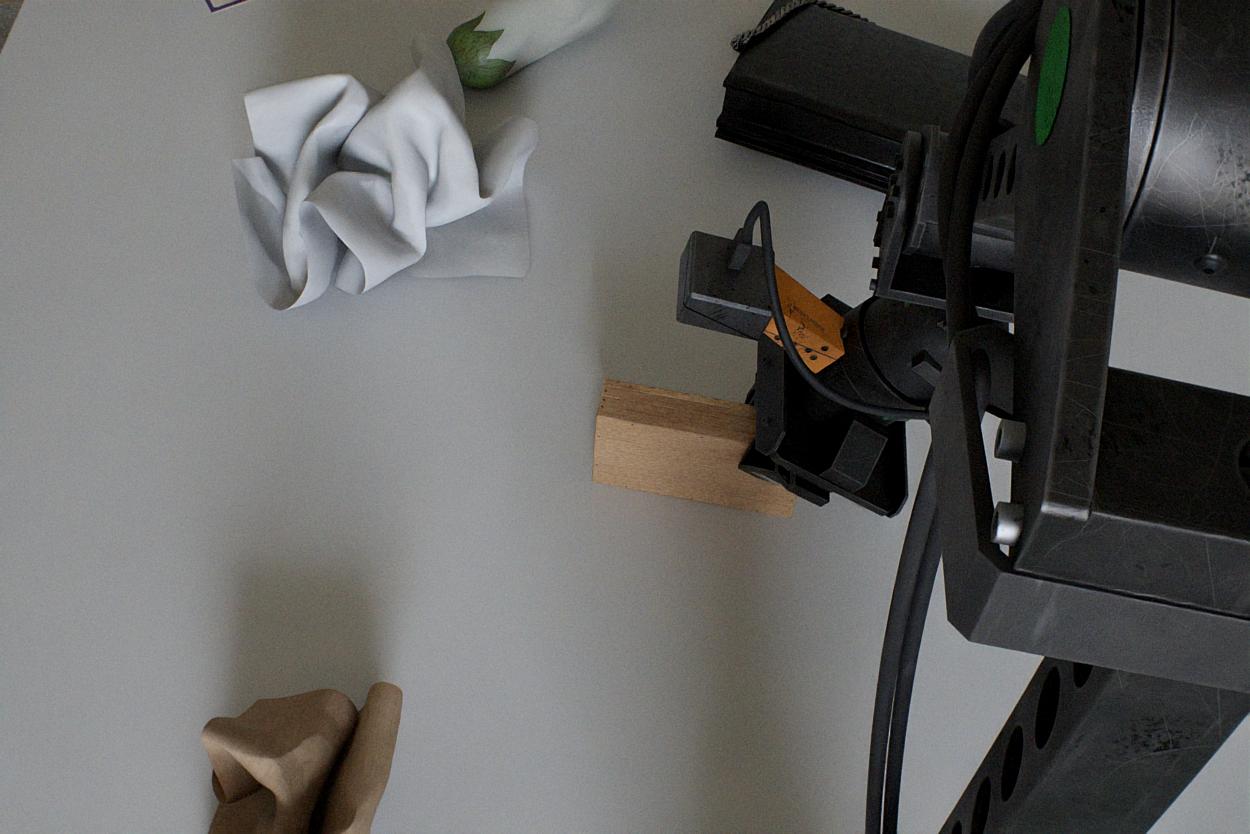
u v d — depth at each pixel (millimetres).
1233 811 770
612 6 1057
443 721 778
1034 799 307
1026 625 252
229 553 825
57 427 865
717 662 809
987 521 251
